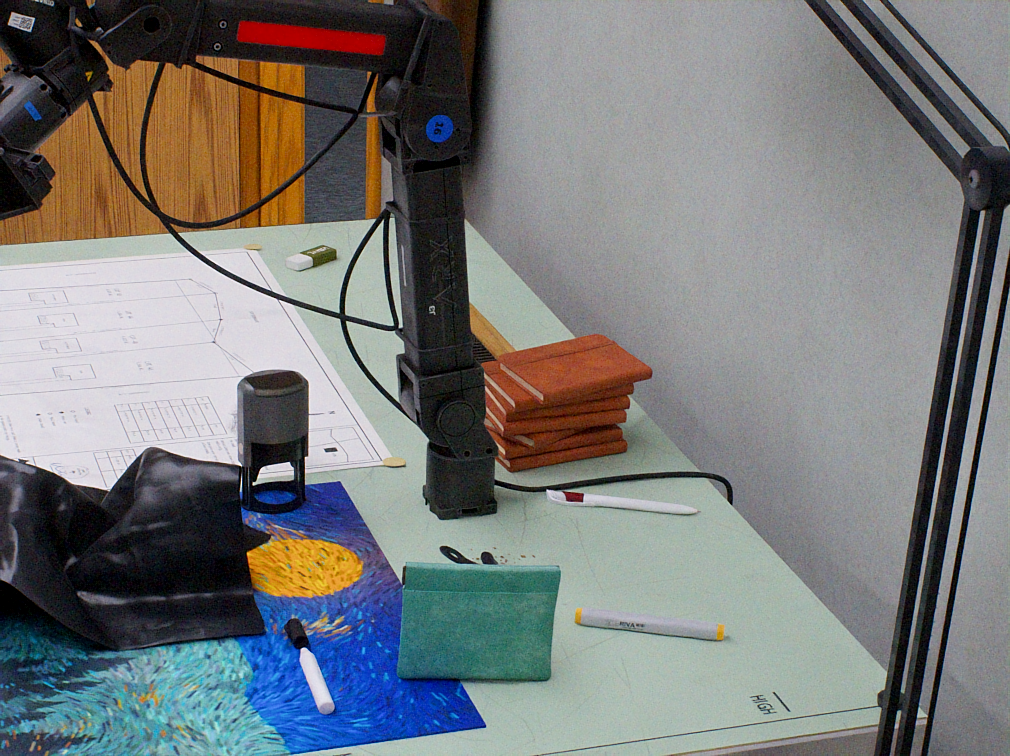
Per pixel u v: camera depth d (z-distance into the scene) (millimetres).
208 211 4458
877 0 1920
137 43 1776
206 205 4453
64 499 1898
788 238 2128
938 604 1914
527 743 1715
